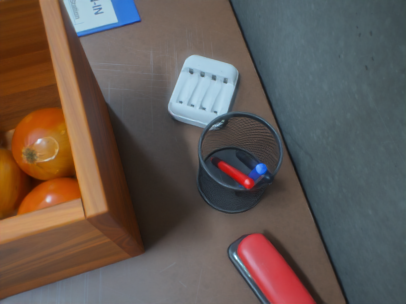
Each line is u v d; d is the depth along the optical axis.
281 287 0.357
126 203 0.364
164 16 0.540
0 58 0.344
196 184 0.451
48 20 0.284
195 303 0.404
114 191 0.292
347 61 0.330
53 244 0.264
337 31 0.334
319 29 0.363
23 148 0.358
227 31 0.534
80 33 0.520
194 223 0.434
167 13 0.542
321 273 0.419
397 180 0.302
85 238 0.276
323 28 0.356
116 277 0.410
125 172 0.454
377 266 0.366
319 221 0.481
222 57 0.518
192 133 0.475
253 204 0.435
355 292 0.428
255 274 0.362
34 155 0.357
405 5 0.248
